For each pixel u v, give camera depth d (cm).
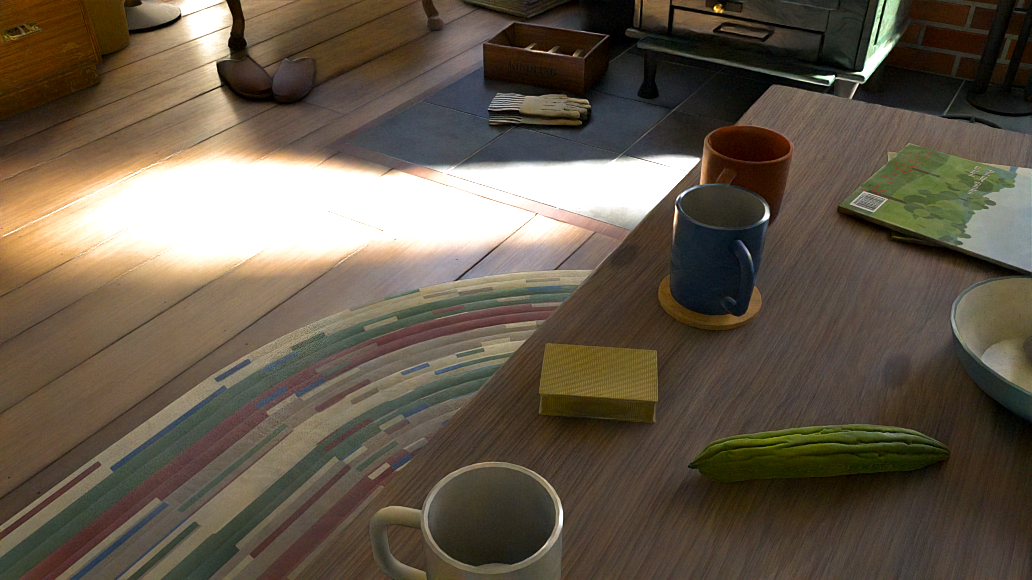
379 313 157.5
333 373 144.2
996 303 77.5
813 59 203.6
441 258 173.2
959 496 63.6
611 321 80.8
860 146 109.4
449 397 139.4
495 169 202.2
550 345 74.2
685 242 76.8
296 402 138.5
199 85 245.7
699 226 74.9
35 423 136.3
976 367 68.7
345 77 249.6
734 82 242.8
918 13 241.1
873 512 62.5
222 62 244.0
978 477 65.0
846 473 63.8
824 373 74.7
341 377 143.2
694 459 64.5
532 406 71.6
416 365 145.9
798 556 59.4
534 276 166.7
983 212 94.1
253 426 134.6
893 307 82.2
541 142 213.4
